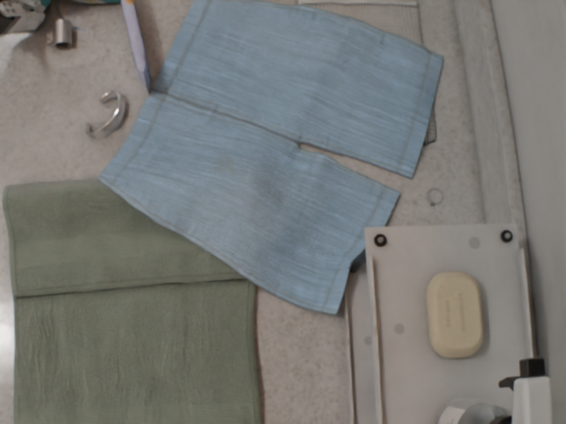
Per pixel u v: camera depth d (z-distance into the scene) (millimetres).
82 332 877
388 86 905
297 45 917
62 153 910
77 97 919
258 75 917
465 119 912
